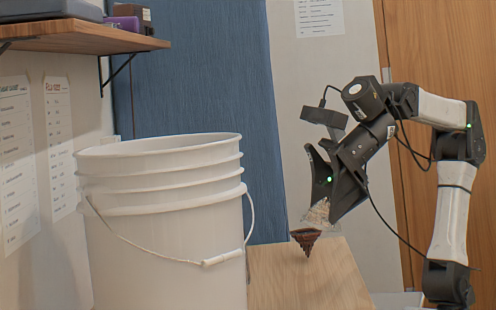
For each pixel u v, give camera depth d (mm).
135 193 1311
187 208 1309
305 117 1414
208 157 1349
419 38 3473
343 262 1941
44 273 1536
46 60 1694
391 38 3473
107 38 1382
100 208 1327
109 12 2349
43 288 1521
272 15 3484
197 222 1327
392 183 3424
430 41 3471
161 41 2033
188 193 1323
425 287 1518
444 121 1557
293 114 3449
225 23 2342
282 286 1784
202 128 2319
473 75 3458
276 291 1749
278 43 3474
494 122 3442
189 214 1321
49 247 1585
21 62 1522
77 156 1374
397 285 3389
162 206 1304
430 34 3474
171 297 1304
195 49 2341
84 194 1347
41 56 1660
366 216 3413
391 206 3416
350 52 3469
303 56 3469
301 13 3484
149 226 1307
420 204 3416
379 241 3404
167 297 1303
